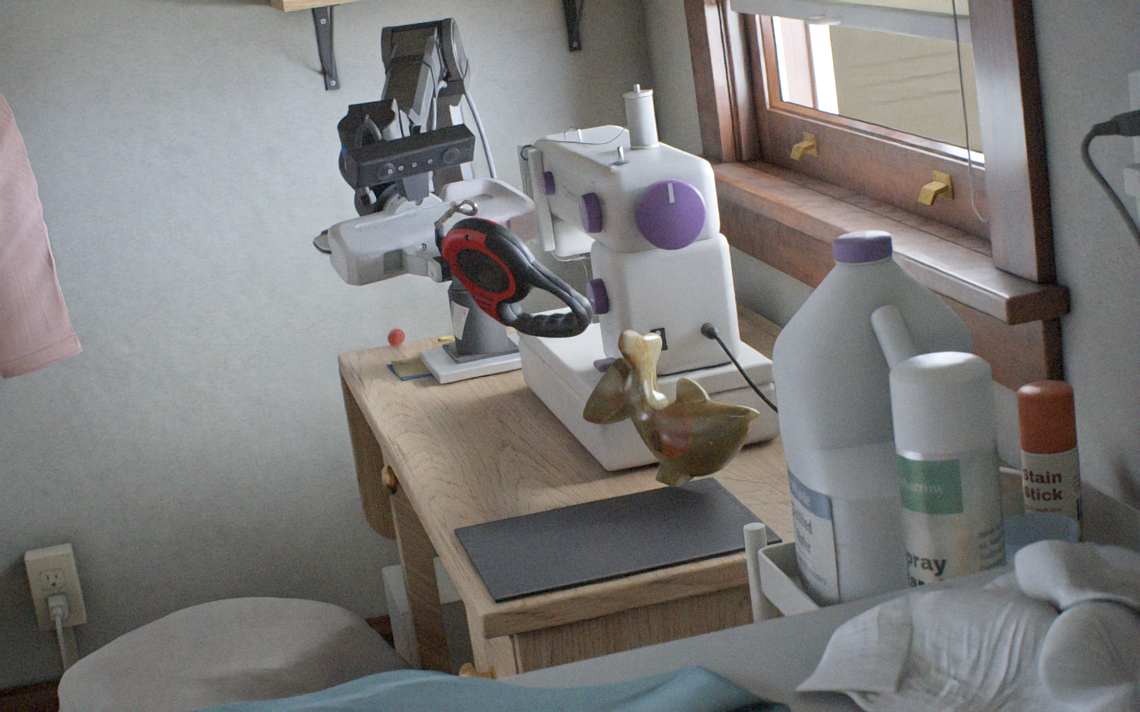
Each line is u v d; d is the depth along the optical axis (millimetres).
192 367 2879
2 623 2896
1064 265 1683
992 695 977
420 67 2127
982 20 1706
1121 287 1584
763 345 2337
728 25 2531
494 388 2317
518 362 2379
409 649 2759
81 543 2897
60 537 2888
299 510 2958
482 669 1904
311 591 2988
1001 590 1018
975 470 1255
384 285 2914
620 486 1890
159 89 2785
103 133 2781
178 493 2913
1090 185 1604
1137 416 1596
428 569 2620
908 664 1014
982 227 1918
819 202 2218
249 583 2965
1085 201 1619
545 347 2119
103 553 2907
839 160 2290
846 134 2250
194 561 2939
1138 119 1382
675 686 1043
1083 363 1681
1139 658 964
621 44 2914
